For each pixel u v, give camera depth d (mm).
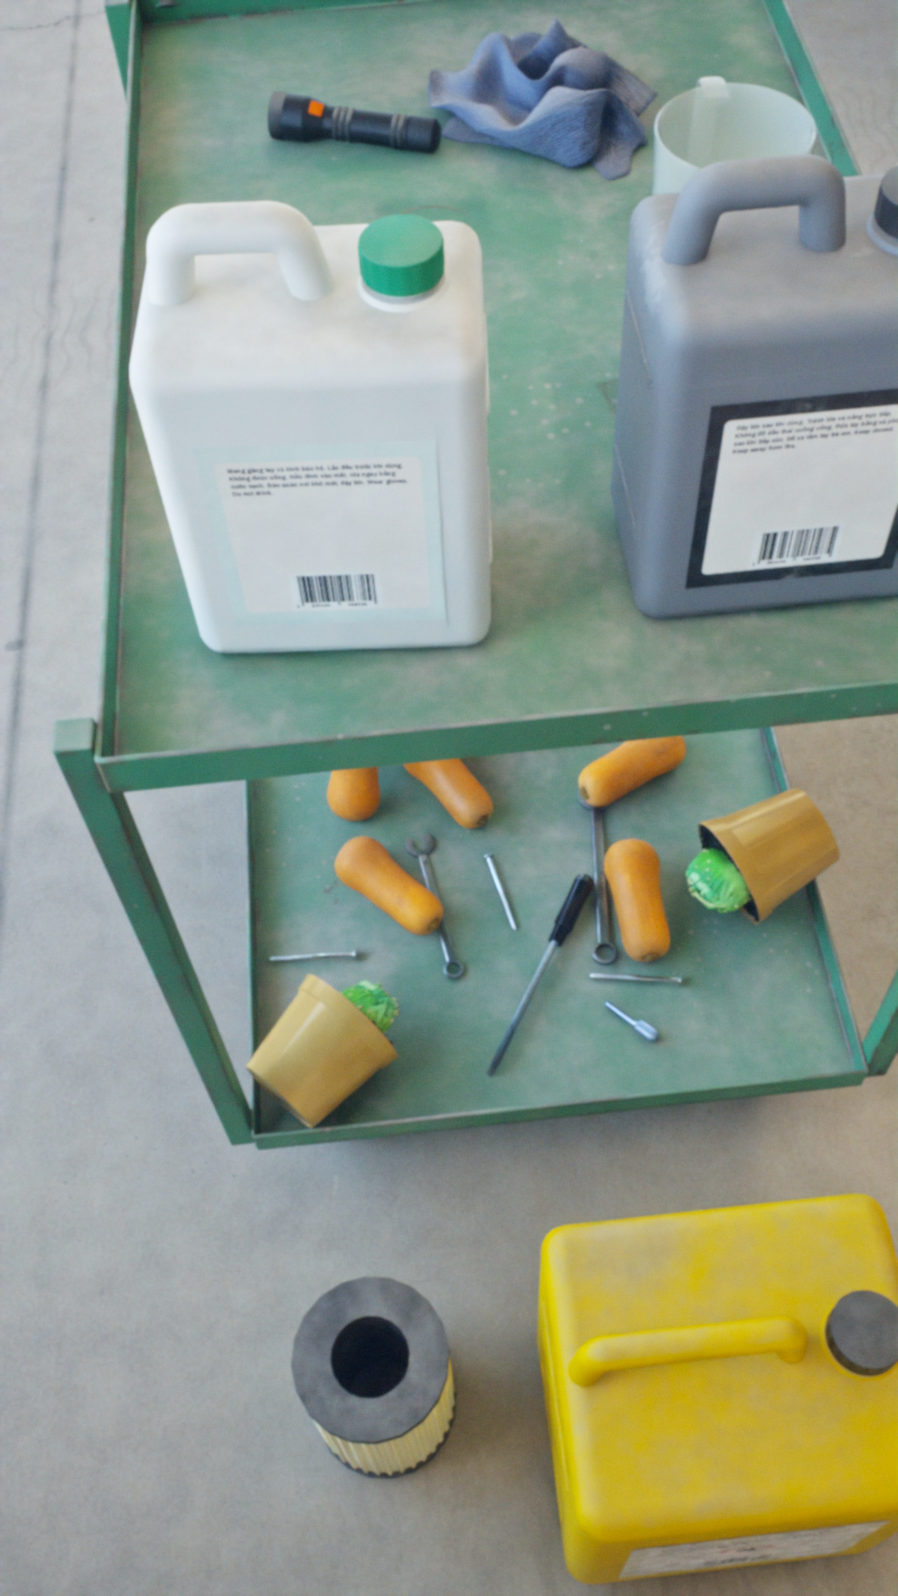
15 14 2938
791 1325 1093
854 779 1828
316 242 760
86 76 2800
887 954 1690
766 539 891
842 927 1712
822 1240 1184
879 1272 1168
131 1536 1377
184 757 876
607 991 1496
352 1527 1375
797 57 1297
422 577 882
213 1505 1390
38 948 1736
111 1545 1374
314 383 760
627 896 1504
